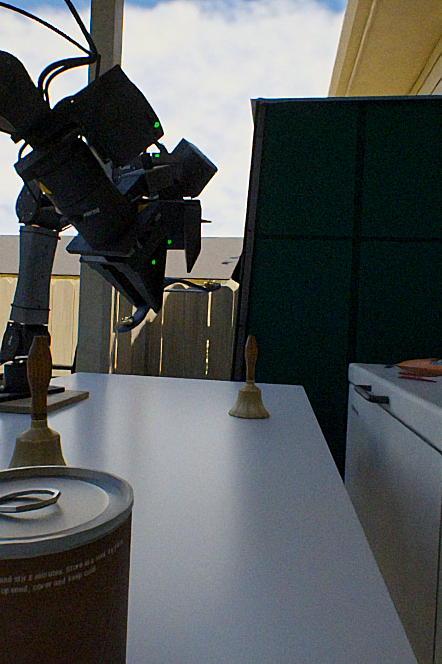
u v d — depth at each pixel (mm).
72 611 148
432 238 1728
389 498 936
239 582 323
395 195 1750
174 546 370
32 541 140
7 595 139
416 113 1749
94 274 1590
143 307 555
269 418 898
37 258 899
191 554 359
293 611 293
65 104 431
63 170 423
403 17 2689
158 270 542
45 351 485
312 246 1785
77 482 200
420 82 3212
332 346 1763
